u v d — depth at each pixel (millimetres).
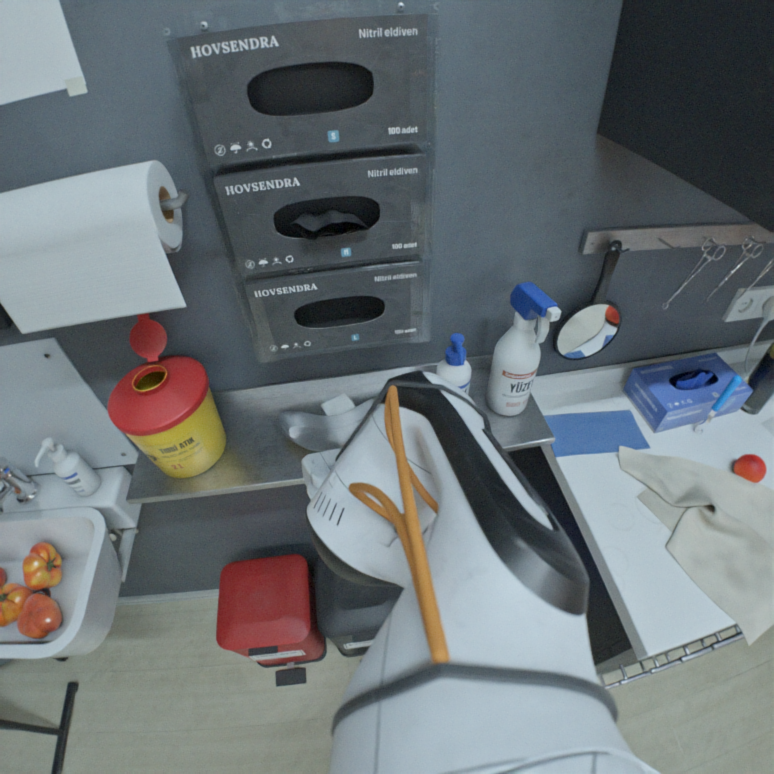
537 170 545
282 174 432
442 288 661
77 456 746
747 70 286
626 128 455
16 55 353
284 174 433
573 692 120
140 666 1234
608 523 656
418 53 369
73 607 736
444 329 721
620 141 471
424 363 771
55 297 432
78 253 404
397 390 324
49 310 442
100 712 1121
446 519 191
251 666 1247
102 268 421
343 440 682
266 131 399
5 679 1163
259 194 443
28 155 425
